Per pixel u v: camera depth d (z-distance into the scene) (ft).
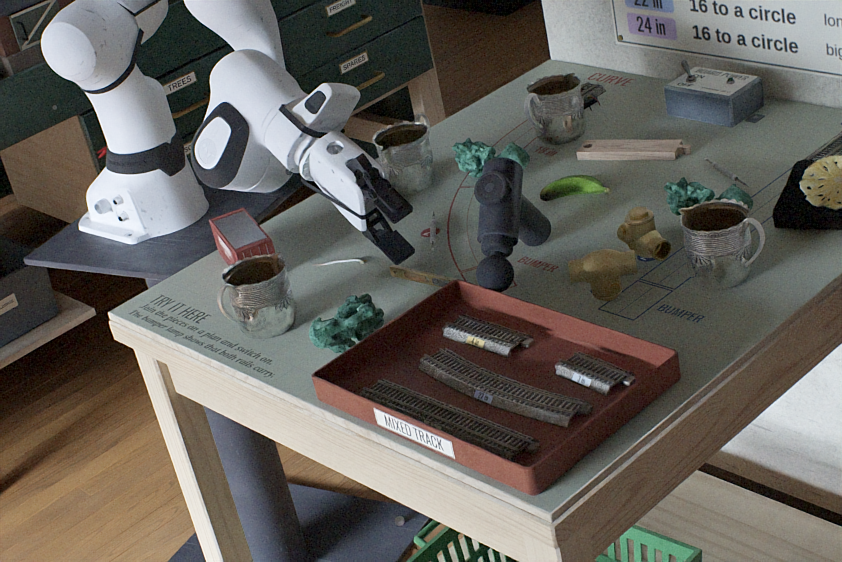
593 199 6.533
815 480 8.165
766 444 8.315
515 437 5.017
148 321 6.343
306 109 6.092
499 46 16.415
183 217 7.826
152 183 7.717
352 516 9.459
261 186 6.487
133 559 9.584
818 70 6.842
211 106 6.363
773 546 7.654
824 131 6.676
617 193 6.538
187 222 7.839
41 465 10.772
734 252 5.570
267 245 6.400
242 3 6.357
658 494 5.260
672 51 7.432
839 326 5.869
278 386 5.679
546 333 5.614
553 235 6.313
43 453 10.908
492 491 4.881
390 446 5.232
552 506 4.727
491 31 16.883
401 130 7.020
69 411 11.360
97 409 11.306
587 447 4.904
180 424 6.655
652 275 5.863
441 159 7.215
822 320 5.572
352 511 9.504
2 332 10.658
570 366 5.331
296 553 8.995
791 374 5.700
